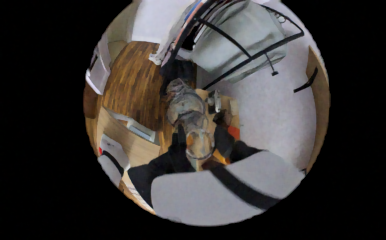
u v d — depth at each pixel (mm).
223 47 460
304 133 165
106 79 422
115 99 580
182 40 244
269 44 295
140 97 870
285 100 355
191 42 886
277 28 162
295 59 239
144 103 893
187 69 1051
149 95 962
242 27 289
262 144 445
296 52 206
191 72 1127
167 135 978
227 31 343
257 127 520
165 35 660
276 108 413
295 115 270
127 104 718
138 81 881
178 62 981
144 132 675
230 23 288
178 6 495
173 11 576
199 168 350
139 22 465
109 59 377
